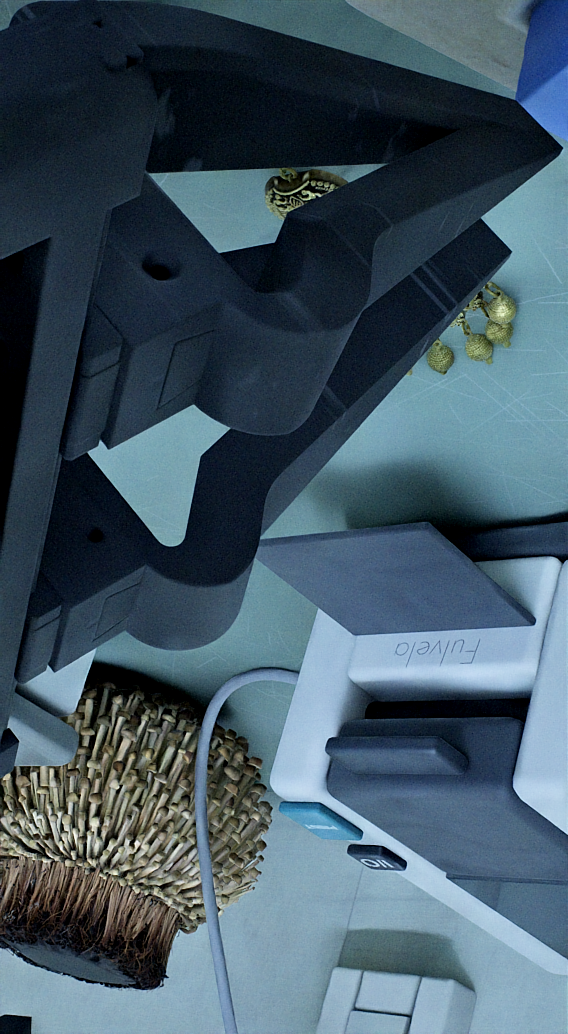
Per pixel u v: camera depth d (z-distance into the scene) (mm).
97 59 149
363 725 578
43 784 763
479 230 266
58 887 770
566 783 517
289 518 631
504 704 565
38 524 204
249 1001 885
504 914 654
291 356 191
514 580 566
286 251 196
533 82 338
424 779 550
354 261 196
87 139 149
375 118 228
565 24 334
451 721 556
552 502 568
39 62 147
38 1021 969
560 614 547
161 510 655
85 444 194
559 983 782
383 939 853
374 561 540
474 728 548
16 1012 983
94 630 240
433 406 535
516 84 372
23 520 201
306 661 606
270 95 217
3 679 237
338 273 194
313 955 874
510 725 541
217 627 246
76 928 761
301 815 589
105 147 152
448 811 556
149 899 778
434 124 233
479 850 584
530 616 549
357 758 553
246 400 198
